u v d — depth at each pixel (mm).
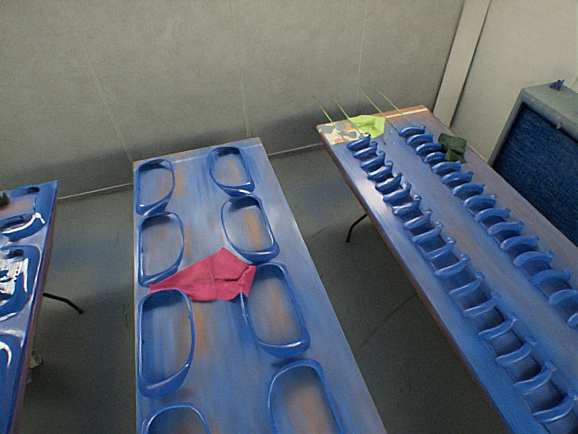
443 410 1908
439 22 2935
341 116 3323
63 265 2650
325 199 3028
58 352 2197
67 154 2826
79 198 3128
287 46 2724
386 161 2129
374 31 2834
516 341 1367
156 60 2529
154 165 2179
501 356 1306
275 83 2908
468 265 1611
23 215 1926
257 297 1538
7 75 2327
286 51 2749
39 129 2628
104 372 2106
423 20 2884
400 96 3352
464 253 1657
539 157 2419
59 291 2497
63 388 2050
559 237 1701
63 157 2833
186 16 2388
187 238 1776
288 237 1758
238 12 2462
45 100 2501
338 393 1265
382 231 1788
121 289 2492
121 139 2863
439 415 1892
